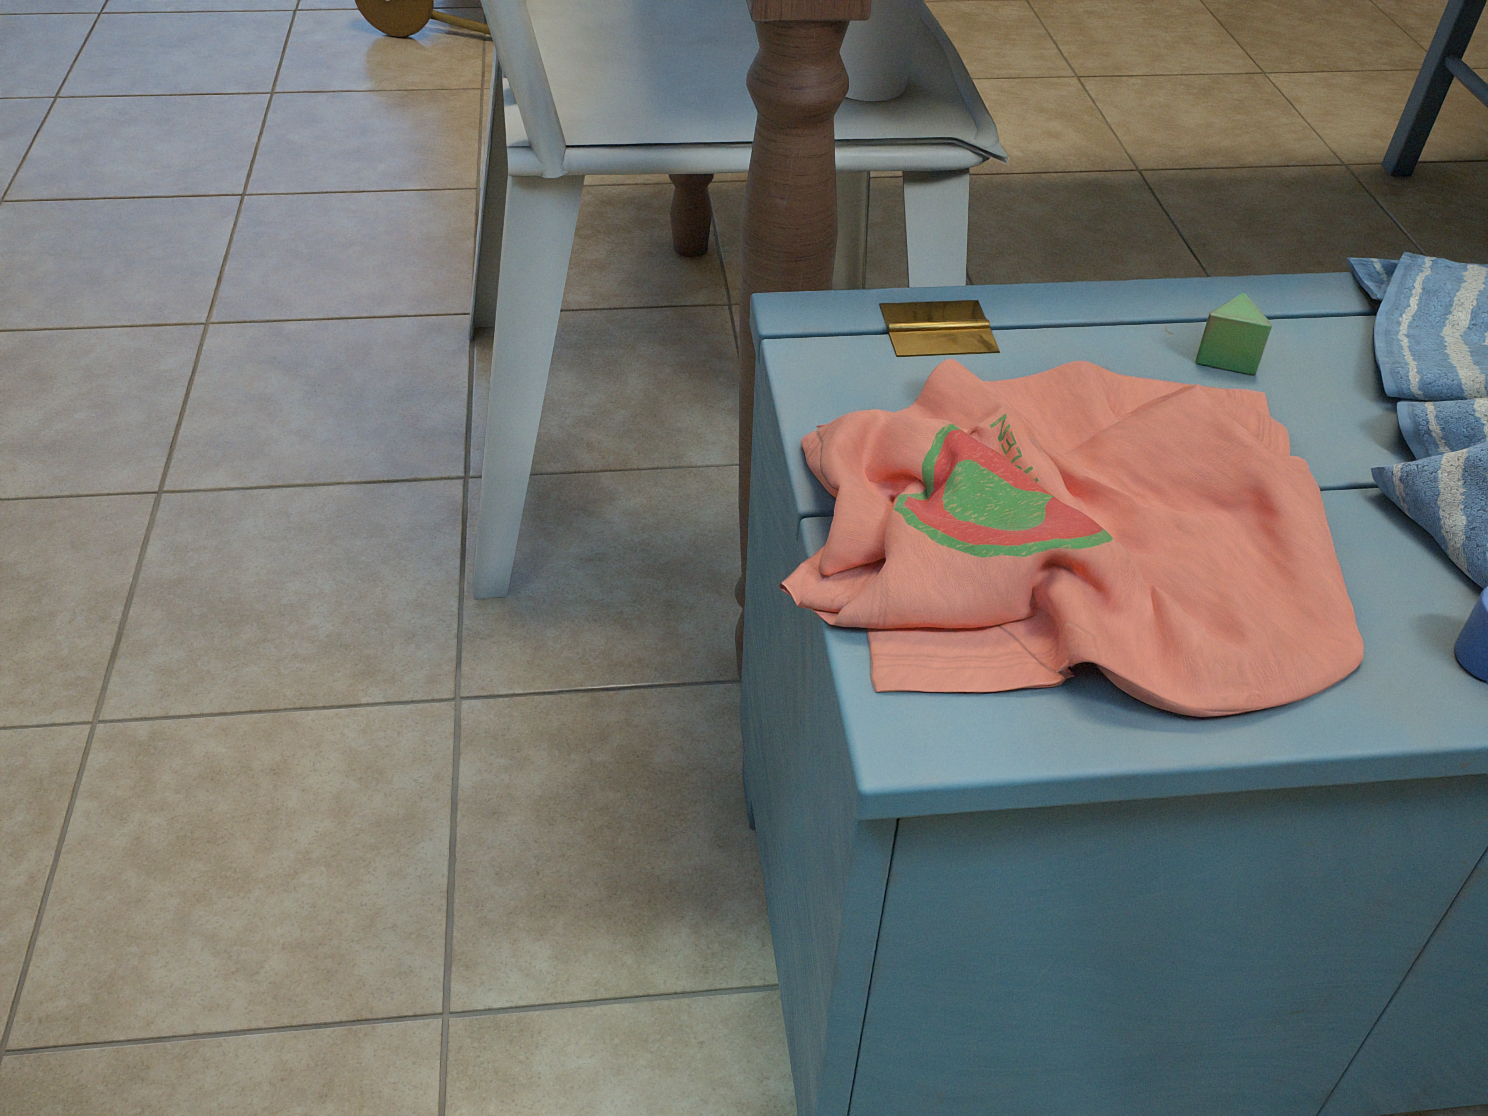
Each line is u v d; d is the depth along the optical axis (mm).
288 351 1593
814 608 658
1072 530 646
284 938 1050
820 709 708
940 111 1122
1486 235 1866
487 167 1446
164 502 1401
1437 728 620
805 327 833
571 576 1341
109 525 1373
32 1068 971
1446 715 626
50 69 2094
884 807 594
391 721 1206
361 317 1649
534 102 1018
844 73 879
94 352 1580
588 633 1287
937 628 652
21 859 1093
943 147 1090
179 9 2265
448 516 1398
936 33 1270
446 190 1868
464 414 1518
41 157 1900
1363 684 638
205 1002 1010
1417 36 2339
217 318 1636
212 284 1687
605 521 1400
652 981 1033
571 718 1213
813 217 923
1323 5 2424
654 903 1082
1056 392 780
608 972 1038
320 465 1449
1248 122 2088
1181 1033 797
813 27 836
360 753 1179
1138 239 1831
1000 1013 758
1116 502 706
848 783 609
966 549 640
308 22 2244
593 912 1074
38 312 1634
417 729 1200
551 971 1037
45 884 1078
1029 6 2382
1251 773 607
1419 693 635
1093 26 2328
